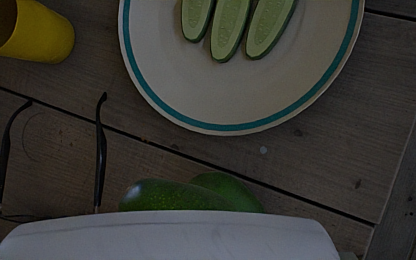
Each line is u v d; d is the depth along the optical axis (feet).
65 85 1.850
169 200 0.841
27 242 0.269
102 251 0.259
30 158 1.901
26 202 1.898
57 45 1.749
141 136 1.710
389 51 1.399
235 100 1.541
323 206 1.501
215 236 0.266
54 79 1.872
